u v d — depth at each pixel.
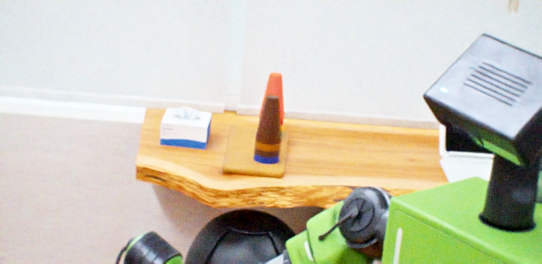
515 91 1.773
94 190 3.596
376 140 3.581
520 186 1.864
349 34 3.568
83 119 3.527
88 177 3.582
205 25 3.542
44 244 3.642
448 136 3.473
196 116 3.428
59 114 3.536
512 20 3.574
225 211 3.633
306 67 3.593
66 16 3.519
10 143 3.541
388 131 3.658
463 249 1.850
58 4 3.507
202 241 3.275
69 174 3.577
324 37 3.567
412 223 1.917
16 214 3.609
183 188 3.217
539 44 3.600
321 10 3.542
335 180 3.279
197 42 3.557
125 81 3.585
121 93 3.596
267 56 3.578
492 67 1.825
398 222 1.939
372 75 3.609
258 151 3.287
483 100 1.792
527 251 1.811
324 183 3.254
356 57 3.590
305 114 3.633
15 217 3.612
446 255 1.876
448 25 3.571
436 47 3.590
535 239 1.852
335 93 3.622
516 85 1.780
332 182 3.265
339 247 2.050
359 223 2.029
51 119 3.523
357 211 2.029
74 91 3.589
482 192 1.998
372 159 3.442
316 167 3.350
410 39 3.580
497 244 1.823
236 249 3.224
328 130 3.619
